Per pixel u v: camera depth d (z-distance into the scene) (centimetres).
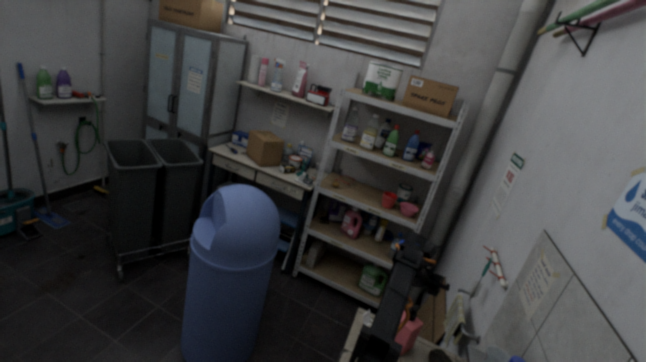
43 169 263.4
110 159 198.3
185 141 267.6
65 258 222.9
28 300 187.8
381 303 67.4
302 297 240.8
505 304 104.8
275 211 163.2
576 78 114.5
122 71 299.6
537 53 176.7
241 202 150.7
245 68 278.2
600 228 73.0
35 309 183.7
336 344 208.3
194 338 166.5
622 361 54.3
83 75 268.0
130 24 291.5
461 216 223.1
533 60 179.8
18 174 247.8
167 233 229.7
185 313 170.9
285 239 303.2
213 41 233.5
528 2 181.4
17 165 245.2
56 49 243.5
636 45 84.9
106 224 242.1
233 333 164.7
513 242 118.2
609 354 57.5
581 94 106.1
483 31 204.7
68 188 287.5
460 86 217.2
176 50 248.4
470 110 218.3
